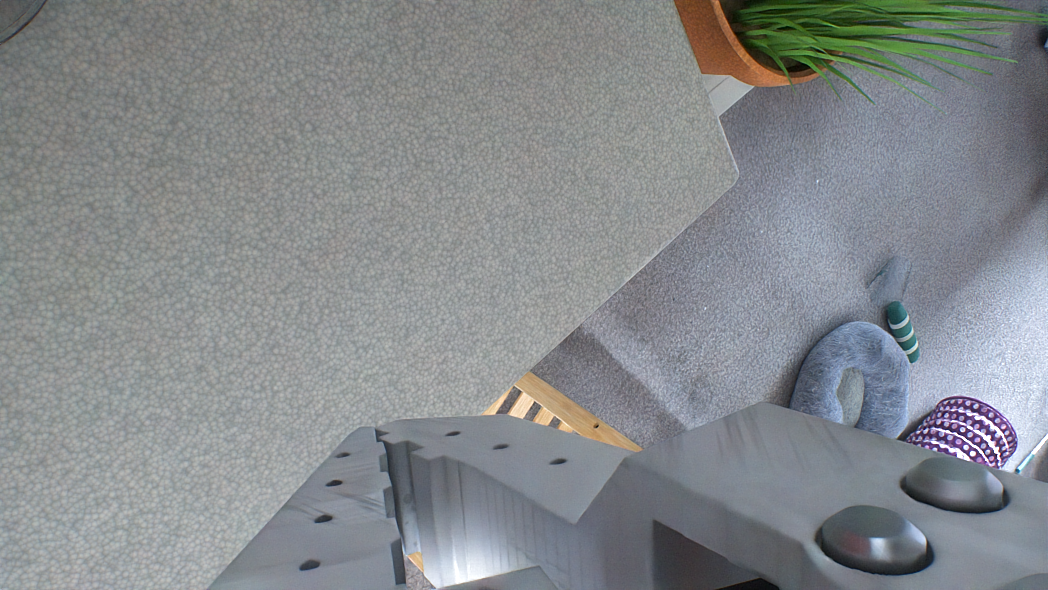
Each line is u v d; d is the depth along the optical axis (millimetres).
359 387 218
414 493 100
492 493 81
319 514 77
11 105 164
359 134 208
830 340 1808
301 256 204
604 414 1509
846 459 54
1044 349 2618
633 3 254
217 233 191
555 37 239
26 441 174
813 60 322
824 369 1770
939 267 2144
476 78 225
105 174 175
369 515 76
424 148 219
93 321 178
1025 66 2267
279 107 195
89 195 174
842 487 50
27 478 175
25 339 171
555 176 246
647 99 263
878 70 1855
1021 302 2467
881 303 2004
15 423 172
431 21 215
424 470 91
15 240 167
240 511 204
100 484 184
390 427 105
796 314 1807
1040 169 2413
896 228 1994
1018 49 2229
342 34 202
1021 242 2408
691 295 1599
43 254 171
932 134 2030
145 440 188
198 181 187
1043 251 2507
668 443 59
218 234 191
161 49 178
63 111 169
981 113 2158
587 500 71
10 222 166
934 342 2187
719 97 422
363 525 73
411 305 224
